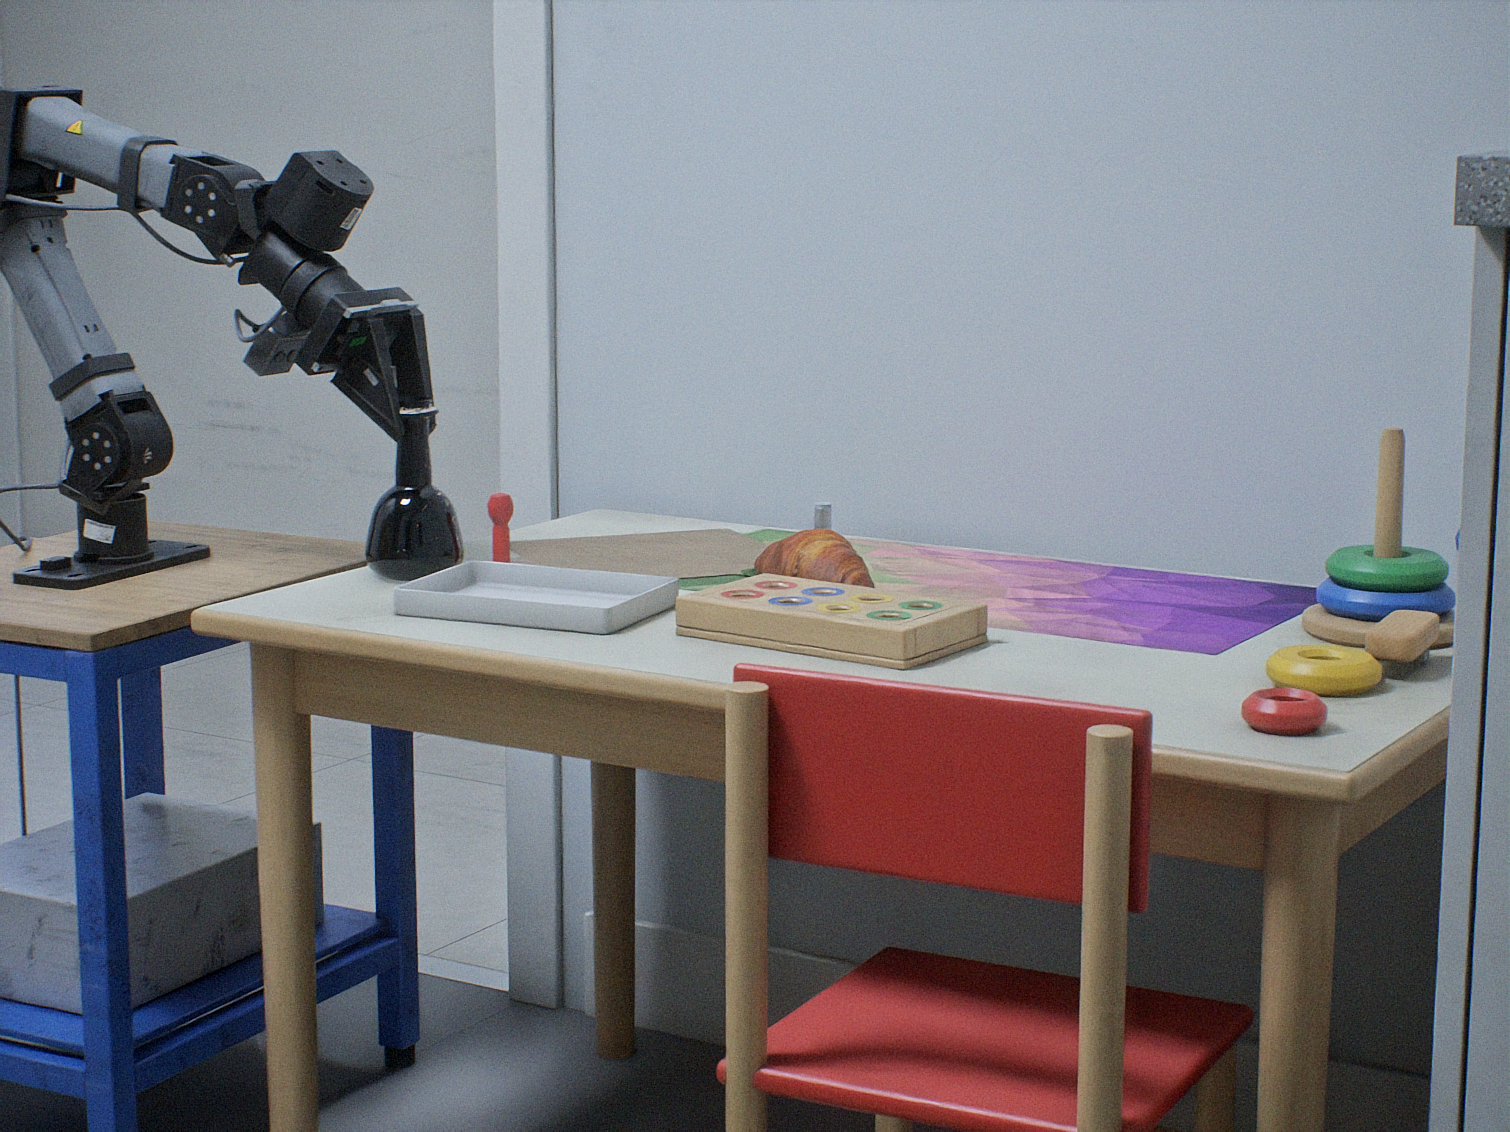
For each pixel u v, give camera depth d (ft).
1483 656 5.384
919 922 8.441
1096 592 7.355
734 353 8.458
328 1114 8.283
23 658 7.295
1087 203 7.772
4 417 15.792
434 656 6.720
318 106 14.297
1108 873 5.496
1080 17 7.693
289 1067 7.345
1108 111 7.694
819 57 8.141
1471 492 5.341
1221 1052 6.158
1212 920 7.927
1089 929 5.533
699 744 6.522
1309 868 5.726
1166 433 7.759
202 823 8.431
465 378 14.085
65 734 12.815
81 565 7.915
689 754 6.542
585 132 8.612
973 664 6.506
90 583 7.762
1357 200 7.366
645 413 8.665
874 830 5.821
